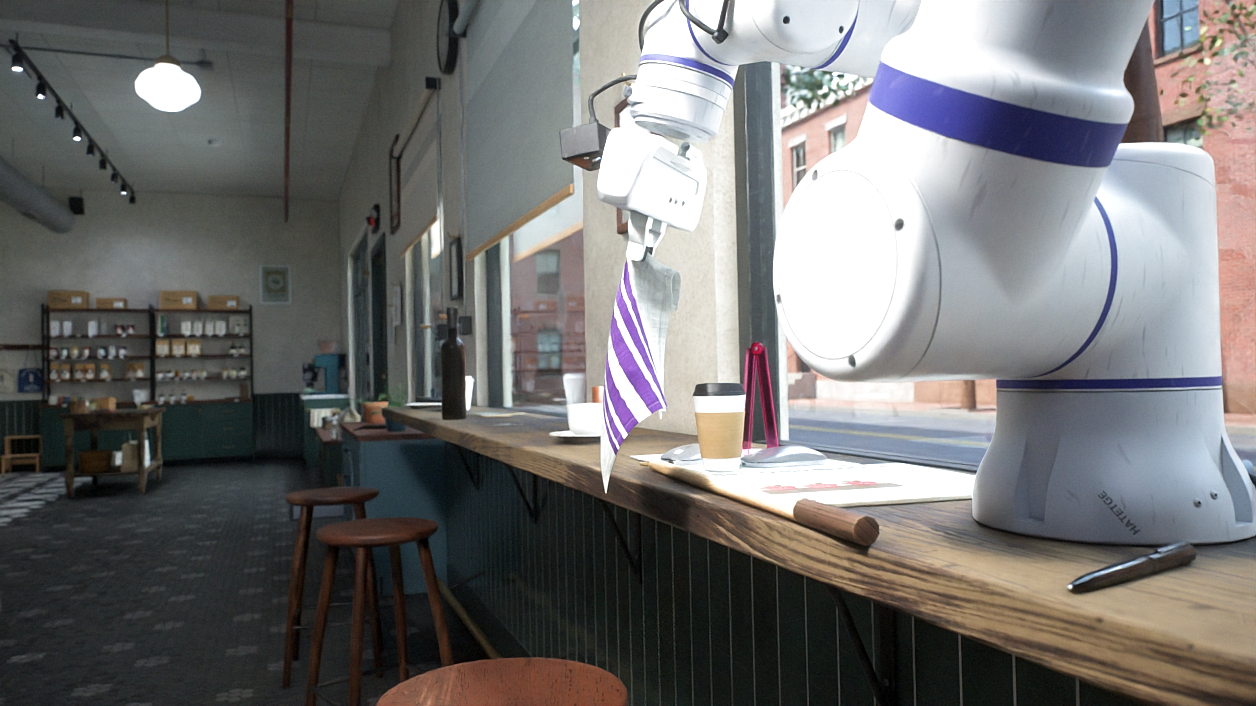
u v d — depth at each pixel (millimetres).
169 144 9650
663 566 1973
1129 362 645
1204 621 443
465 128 4018
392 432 4661
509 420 2535
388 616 4125
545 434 1916
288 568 5221
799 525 740
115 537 6401
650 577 2045
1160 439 639
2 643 3829
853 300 589
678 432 1897
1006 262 561
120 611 4323
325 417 10905
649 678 2060
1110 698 905
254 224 12449
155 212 12017
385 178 7108
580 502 2522
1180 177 646
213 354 12221
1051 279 586
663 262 1957
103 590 4769
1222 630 428
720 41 817
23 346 11434
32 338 11487
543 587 2900
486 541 3715
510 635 3323
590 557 2446
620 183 861
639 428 2049
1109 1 508
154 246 12004
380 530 2523
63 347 11358
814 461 1166
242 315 12360
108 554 5771
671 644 1939
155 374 11966
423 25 5129
